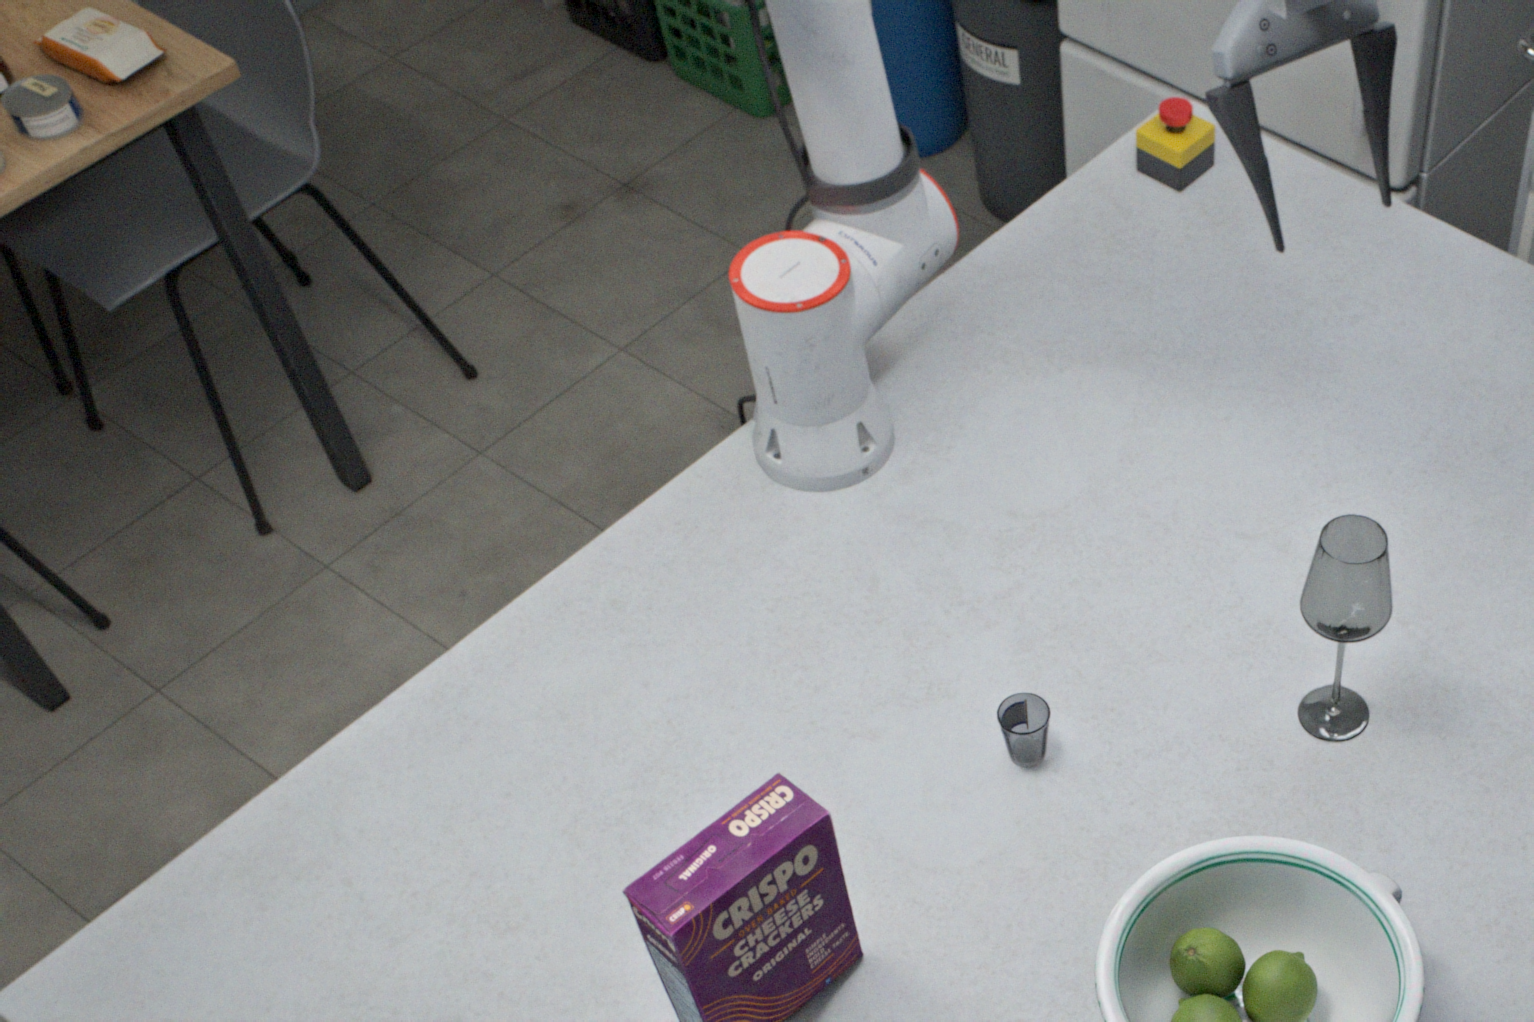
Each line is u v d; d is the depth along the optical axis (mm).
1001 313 2094
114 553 3069
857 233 1841
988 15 3160
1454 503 1949
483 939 1657
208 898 1676
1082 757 1771
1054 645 1842
